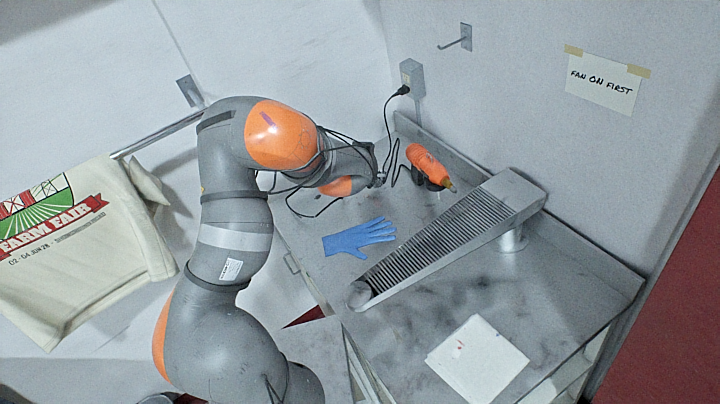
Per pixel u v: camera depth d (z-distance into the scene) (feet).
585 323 3.313
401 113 5.413
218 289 2.485
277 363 2.646
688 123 2.387
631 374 2.560
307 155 2.564
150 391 5.863
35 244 3.341
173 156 4.198
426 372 3.301
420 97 4.633
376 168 3.676
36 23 3.089
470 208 3.698
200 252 2.464
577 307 3.413
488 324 3.444
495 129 3.922
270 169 2.621
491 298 3.615
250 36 3.965
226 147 2.486
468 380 3.173
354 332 3.654
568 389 4.879
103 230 3.586
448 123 4.569
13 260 3.337
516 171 3.982
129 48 3.491
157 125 3.951
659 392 2.417
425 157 4.196
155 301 5.059
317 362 3.688
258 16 3.905
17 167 3.524
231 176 2.536
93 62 3.409
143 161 4.064
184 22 3.604
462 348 3.350
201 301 2.508
